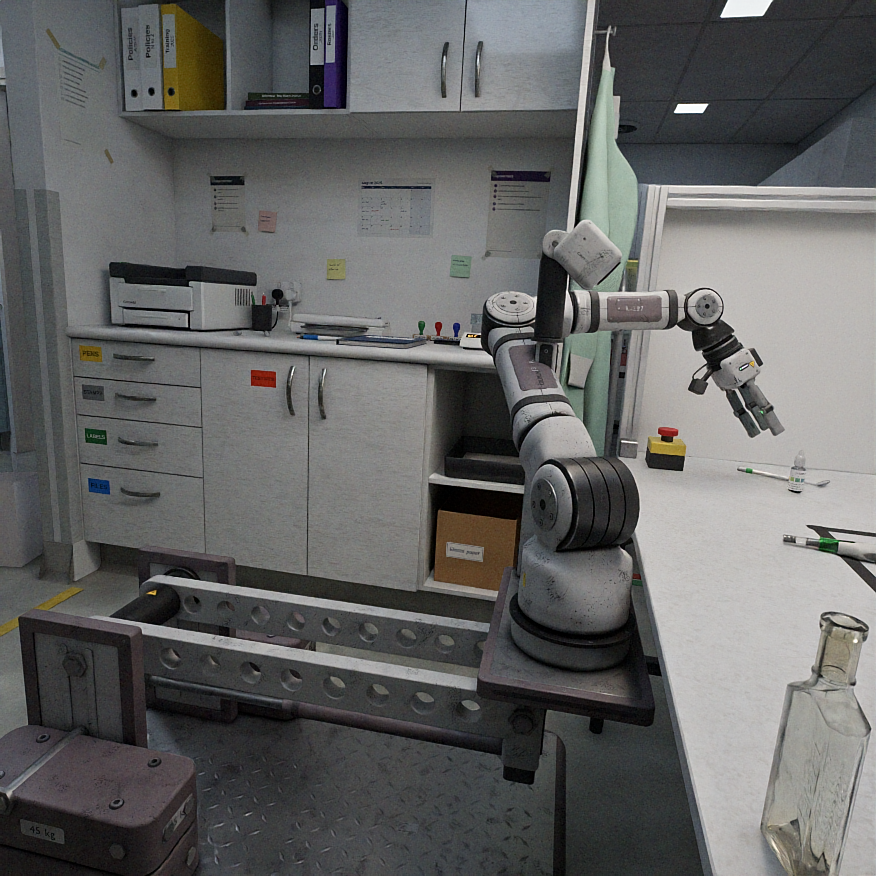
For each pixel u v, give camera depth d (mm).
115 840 737
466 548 1944
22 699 1543
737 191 1238
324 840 907
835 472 1317
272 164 2375
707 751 449
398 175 2279
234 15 2030
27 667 883
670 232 1316
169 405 2011
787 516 1001
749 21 3090
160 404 2018
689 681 534
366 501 1922
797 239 1265
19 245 1959
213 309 2113
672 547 840
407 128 2113
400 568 1940
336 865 868
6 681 1609
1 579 2155
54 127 1909
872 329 1265
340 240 2373
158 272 2257
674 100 4285
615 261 876
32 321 2003
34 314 1996
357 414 1873
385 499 1907
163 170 2413
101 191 2117
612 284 1734
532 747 840
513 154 2178
